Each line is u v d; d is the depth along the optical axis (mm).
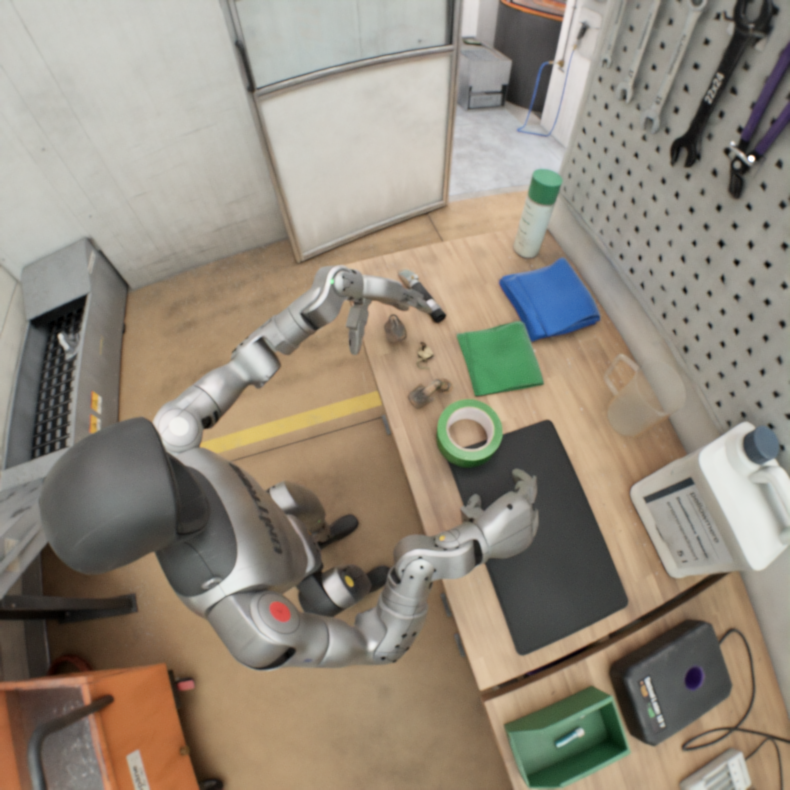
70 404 1555
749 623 534
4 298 1520
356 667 1264
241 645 368
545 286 822
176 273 2100
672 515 544
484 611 585
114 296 1871
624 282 744
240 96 1378
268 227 2067
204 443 1646
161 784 765
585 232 813
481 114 2824
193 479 373
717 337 533
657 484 568
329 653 415
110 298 1823
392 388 759
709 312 536
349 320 662
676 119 454
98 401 1543
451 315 830
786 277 382
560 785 400
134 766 717
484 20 2878
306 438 1651
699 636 483
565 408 734
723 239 464
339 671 1258
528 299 809
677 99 434
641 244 639
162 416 466
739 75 326
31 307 1584
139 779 705
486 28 2957
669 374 691
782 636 475
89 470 241
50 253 1612
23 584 1241
